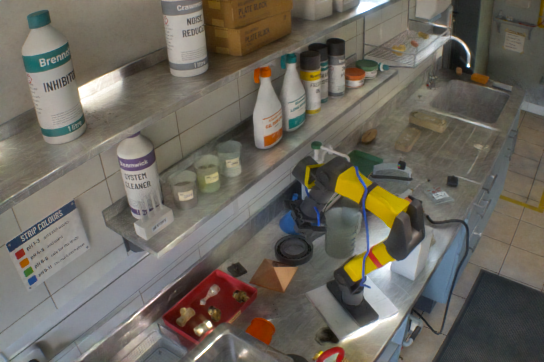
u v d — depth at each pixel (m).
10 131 0.851
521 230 2.920
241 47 1.097
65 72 0.758
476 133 2.270
